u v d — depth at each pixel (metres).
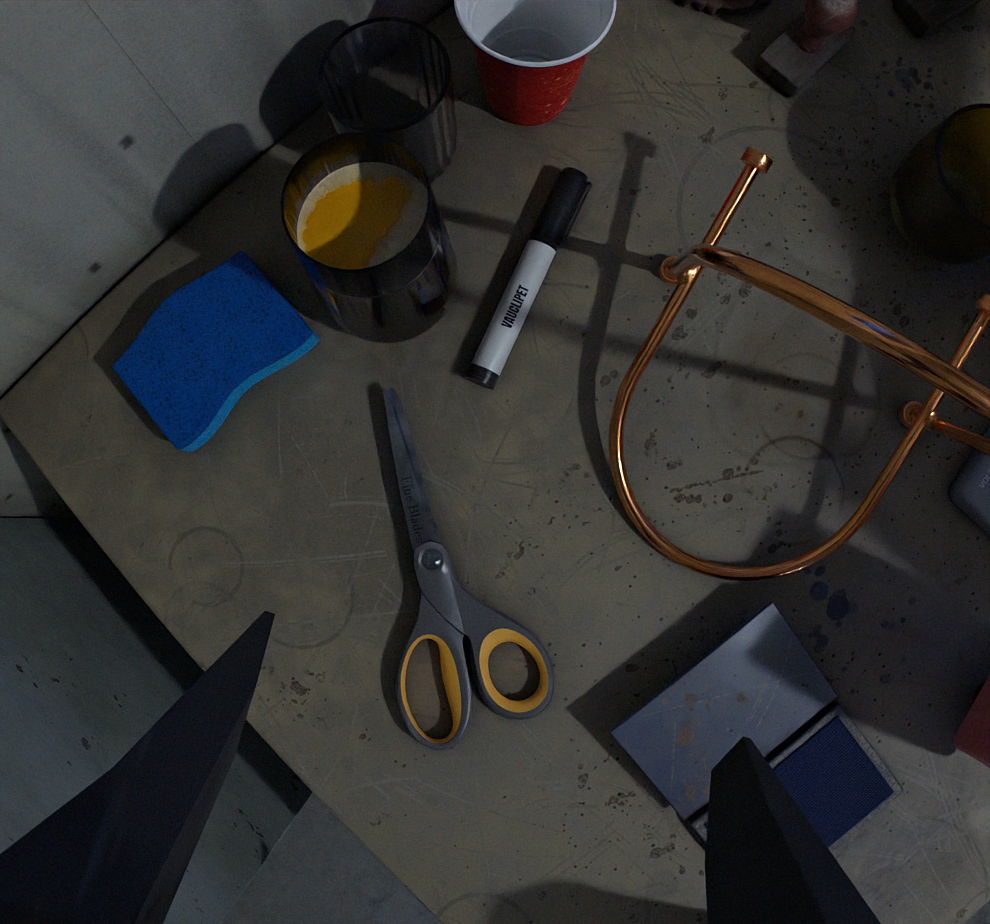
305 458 0.516
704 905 0.503
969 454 0.520
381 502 0.515
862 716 0.510
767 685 0.490
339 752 0.507
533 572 0.514
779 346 0.523
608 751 0.508
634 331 0.522
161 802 0.091
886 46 0.536
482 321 0.522
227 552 0.513
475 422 0.518
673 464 0.518
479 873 0.503
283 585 0.512
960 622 0.514
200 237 0.524
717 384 0.521
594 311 0.523
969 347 0.458
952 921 0.503
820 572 0.515
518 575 0.514
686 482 0.517
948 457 0.520
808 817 0.494
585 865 0.504
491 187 0.527
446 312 0.522
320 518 0.515
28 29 0.307
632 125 0.530
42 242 0.432
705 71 0.533
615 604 0.513
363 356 0.520
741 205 0.528
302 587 0.512
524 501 0.516
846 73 0.534
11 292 0.445
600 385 0.520
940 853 0.505
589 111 0.530
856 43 0.535
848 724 0.499
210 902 0.505
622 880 0.503
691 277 0.473
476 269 0.524
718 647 0.483
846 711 0.510
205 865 0.535
